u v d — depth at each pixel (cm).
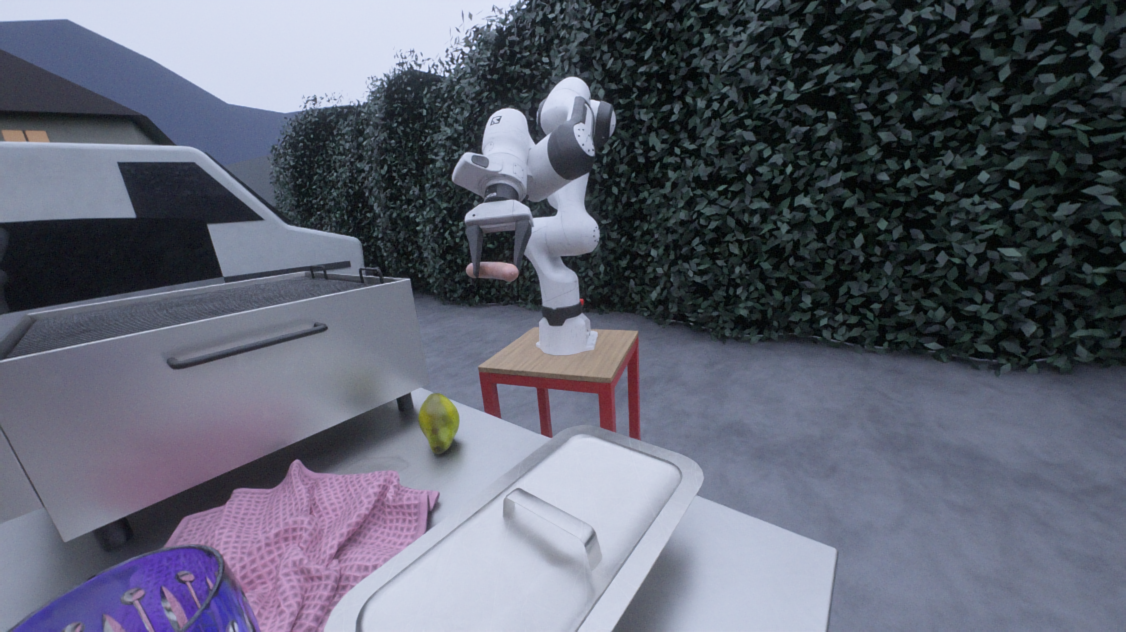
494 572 30.3
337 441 62.8
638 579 28.1
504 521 35.3
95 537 43.1
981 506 127.1
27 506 37.4
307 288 75.8
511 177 66.9
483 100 414.9
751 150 224.6
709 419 193.4
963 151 204.7
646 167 312.6
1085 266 185.2
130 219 138.8
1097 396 182.6
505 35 396.4
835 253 249.5
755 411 196.9
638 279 364.9
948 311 230.0
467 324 409.8
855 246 240.0
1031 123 186.0
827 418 185.3
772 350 272.8
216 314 56.6
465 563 31.3
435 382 266.9
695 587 34.0
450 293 515.5
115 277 134.9
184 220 155.0
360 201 636.3
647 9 279.1
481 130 402.9
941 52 206.4
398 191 519.2
